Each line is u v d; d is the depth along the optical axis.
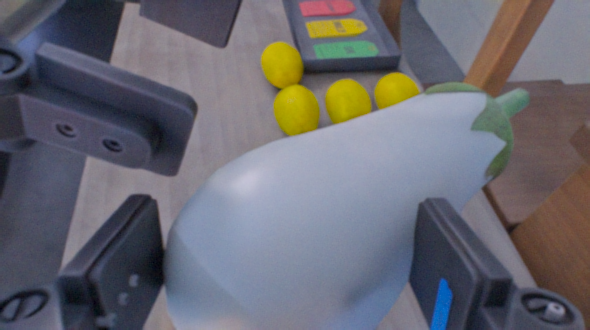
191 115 0.098
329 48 0.761
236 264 0.092
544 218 0.529
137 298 0.096
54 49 0.090
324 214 0.100
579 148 0.450
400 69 0.744
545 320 0.069
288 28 0.817
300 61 0.649
